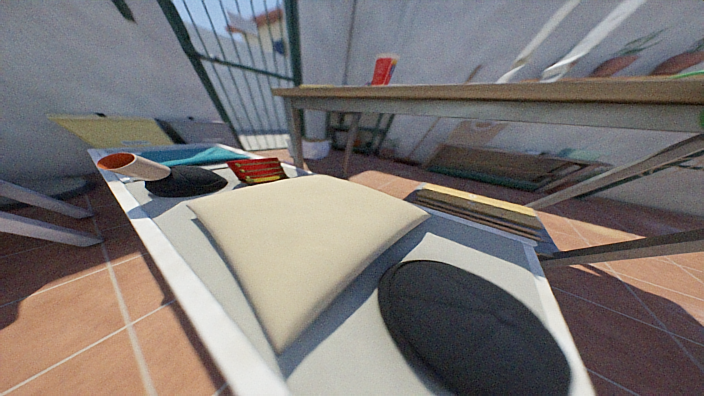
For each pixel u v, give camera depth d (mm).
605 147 1181
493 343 133
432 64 1357
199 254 271
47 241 531
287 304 159
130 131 811
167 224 332
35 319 347
